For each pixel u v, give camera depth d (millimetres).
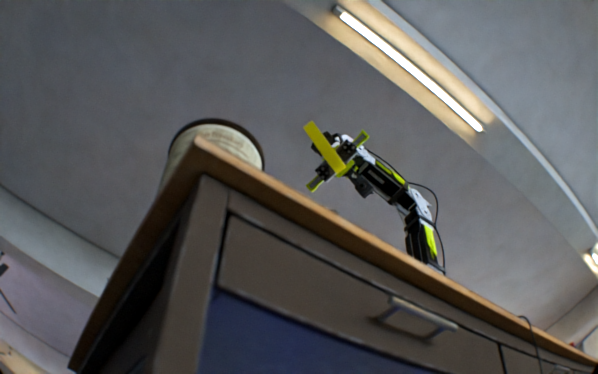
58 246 3806
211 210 485
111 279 664
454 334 634
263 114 3214
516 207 3751
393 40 2267
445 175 3533
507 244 4061
